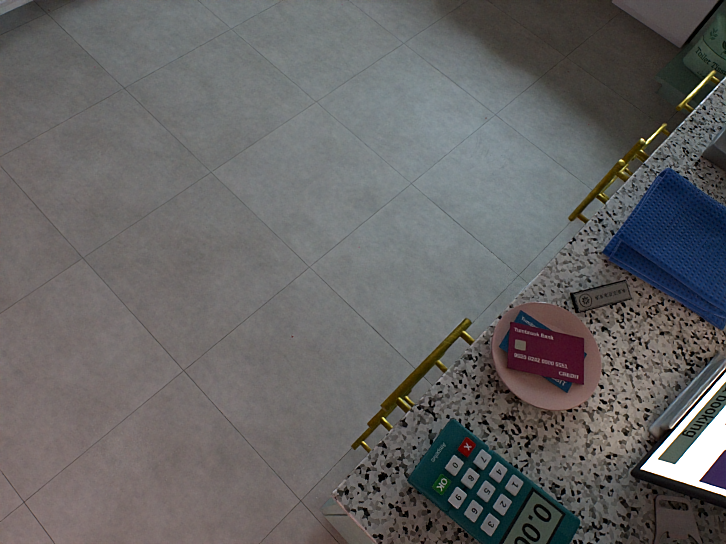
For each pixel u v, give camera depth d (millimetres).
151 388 1374
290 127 1784
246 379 1411
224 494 1288
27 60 1779
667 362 602
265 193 1663
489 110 1917
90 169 1629
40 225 1531
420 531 499
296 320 1497
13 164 1606
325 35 1985
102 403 1345
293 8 2026
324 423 1386
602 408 570
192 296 1492
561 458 543
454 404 554
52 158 1630
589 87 2024
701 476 481
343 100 1860
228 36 1927
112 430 1320
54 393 1342
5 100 1701
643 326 618
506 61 2034
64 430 1308
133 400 1356
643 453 555
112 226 1556
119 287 1479
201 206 1618
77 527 1223
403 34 2033
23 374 1353
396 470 520
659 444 545
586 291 618
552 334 587
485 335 591
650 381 590
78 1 1918
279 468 1327
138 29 1893
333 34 1991
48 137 1660
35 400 1329
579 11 2207
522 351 574
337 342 1483
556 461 541
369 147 1786
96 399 1347
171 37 1895
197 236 1573
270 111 1803
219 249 1563
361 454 1363
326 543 1268
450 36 2058
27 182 1585
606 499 531
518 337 580
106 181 1617
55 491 1249
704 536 526
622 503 531
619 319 619
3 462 1263
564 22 2167
